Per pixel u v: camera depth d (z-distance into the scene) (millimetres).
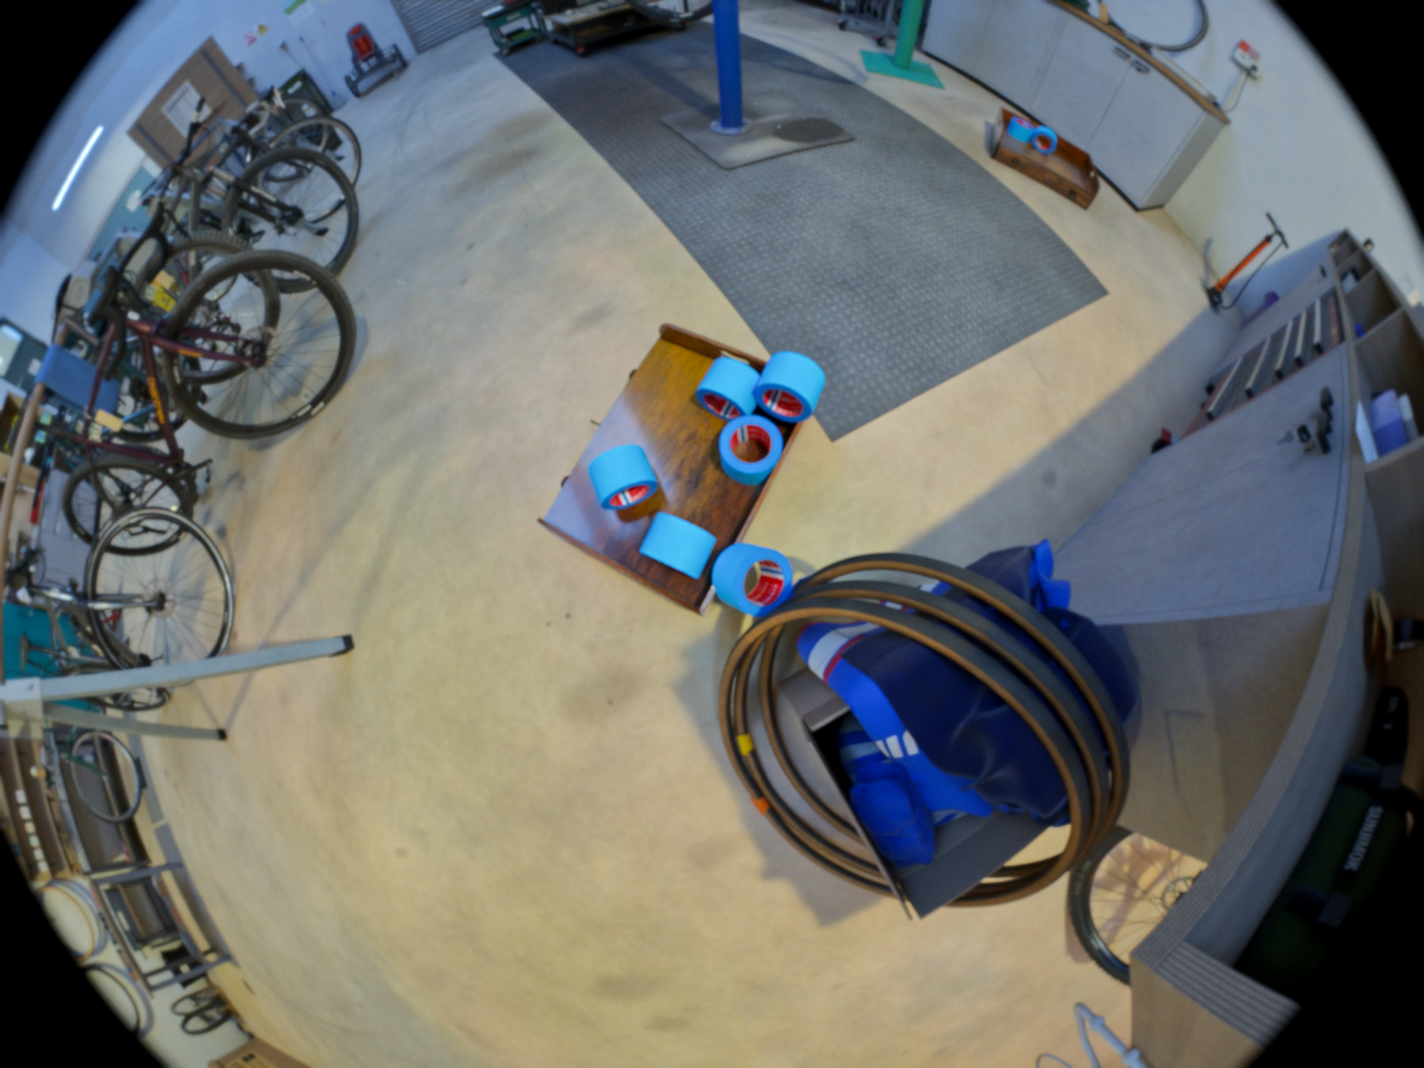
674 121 1301
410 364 1126
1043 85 1047
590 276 1130
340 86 2244
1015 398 956
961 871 419
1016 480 911
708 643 890
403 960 701
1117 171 1057
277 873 764
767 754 829
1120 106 764
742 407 795
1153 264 1051
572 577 941
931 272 1056
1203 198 851
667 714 863
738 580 689
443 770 858
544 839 810
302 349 1235
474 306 1150
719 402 875
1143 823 348
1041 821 339
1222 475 389
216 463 1182
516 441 1026
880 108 1296
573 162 1296
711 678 874
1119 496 775
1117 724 294
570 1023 654
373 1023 584
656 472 876
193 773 862
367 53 1923
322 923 719
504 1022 646
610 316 1088
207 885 697
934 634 419
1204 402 864
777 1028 629
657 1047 624
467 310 1149
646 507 862
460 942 732
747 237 1119
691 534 732
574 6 1430
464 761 862
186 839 764
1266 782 68
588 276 1130
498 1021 647
